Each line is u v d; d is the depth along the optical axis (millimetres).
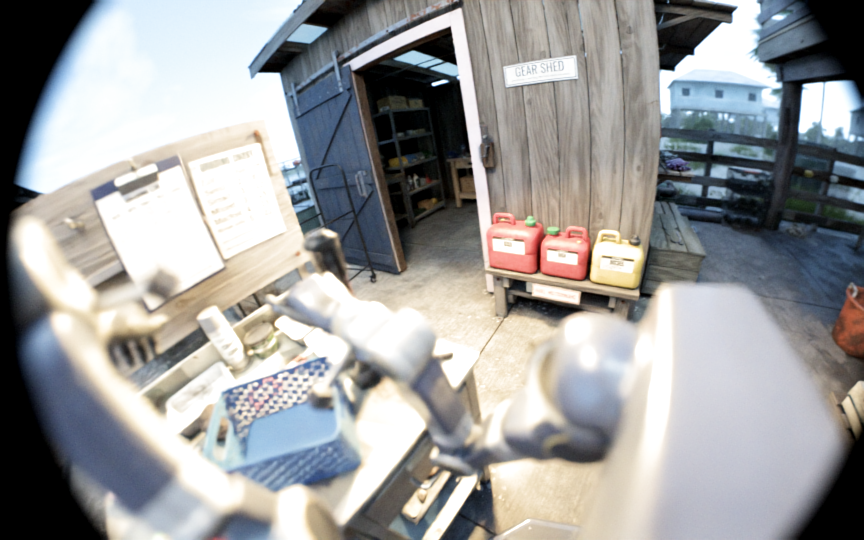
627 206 1357
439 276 2674
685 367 128
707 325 150
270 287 2673
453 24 1324
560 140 1400
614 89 1101
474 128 1634
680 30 1173
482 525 813
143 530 203
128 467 73
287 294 364
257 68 2147
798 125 1556
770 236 2146
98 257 334
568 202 1555
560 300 1584
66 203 255
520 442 265
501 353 1667
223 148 556
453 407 342
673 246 1568
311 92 2235
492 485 962
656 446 97
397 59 3184
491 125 1582
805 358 879
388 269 2872
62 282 71
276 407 484
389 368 264
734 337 132
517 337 1768
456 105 4450
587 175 1411
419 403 303
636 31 885
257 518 132
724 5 665
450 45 2912
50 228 230
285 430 448
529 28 1152
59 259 74
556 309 1944
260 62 2072
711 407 101
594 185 1416
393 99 3441
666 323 166
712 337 139
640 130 1128
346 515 309
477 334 1863
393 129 3518
